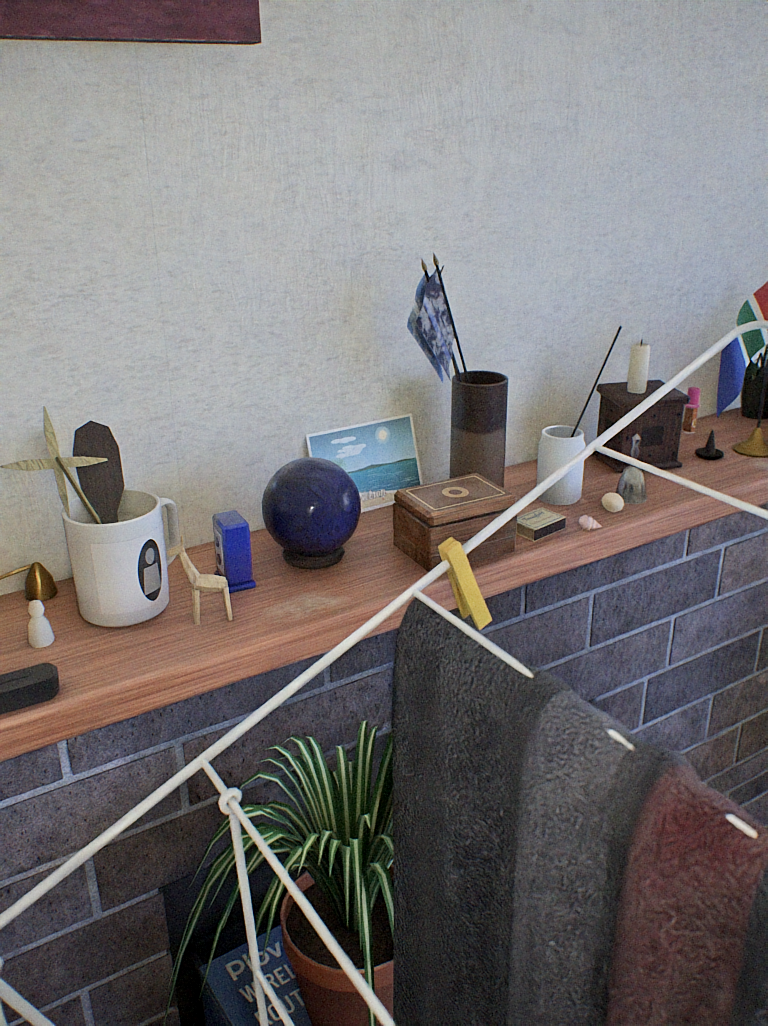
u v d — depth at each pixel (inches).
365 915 31.82
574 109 44.51
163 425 38.69
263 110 36.52
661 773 16.74
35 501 36.87
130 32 31.75
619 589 48.17
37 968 36.35
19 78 31.68
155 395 38.06
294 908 38.38
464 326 45.33
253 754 38.65
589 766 18.07
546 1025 20.72
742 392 56.47
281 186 37.96
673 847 16.19
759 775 63.54
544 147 44.31
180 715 36.02
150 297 36.60
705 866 15.86
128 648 33.38
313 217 39.17
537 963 20.22
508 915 22.64
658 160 48.47
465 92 41.05
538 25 41.89
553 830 18.89
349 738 41.33
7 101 31.72
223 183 36.64
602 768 17.89
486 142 42.49
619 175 47.39
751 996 15.06
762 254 55.39
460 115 41.30
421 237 42.33
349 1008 36.01
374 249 41.24
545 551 40.47
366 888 32.23
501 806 21.73
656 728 54.41
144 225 35.55
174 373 38.18
